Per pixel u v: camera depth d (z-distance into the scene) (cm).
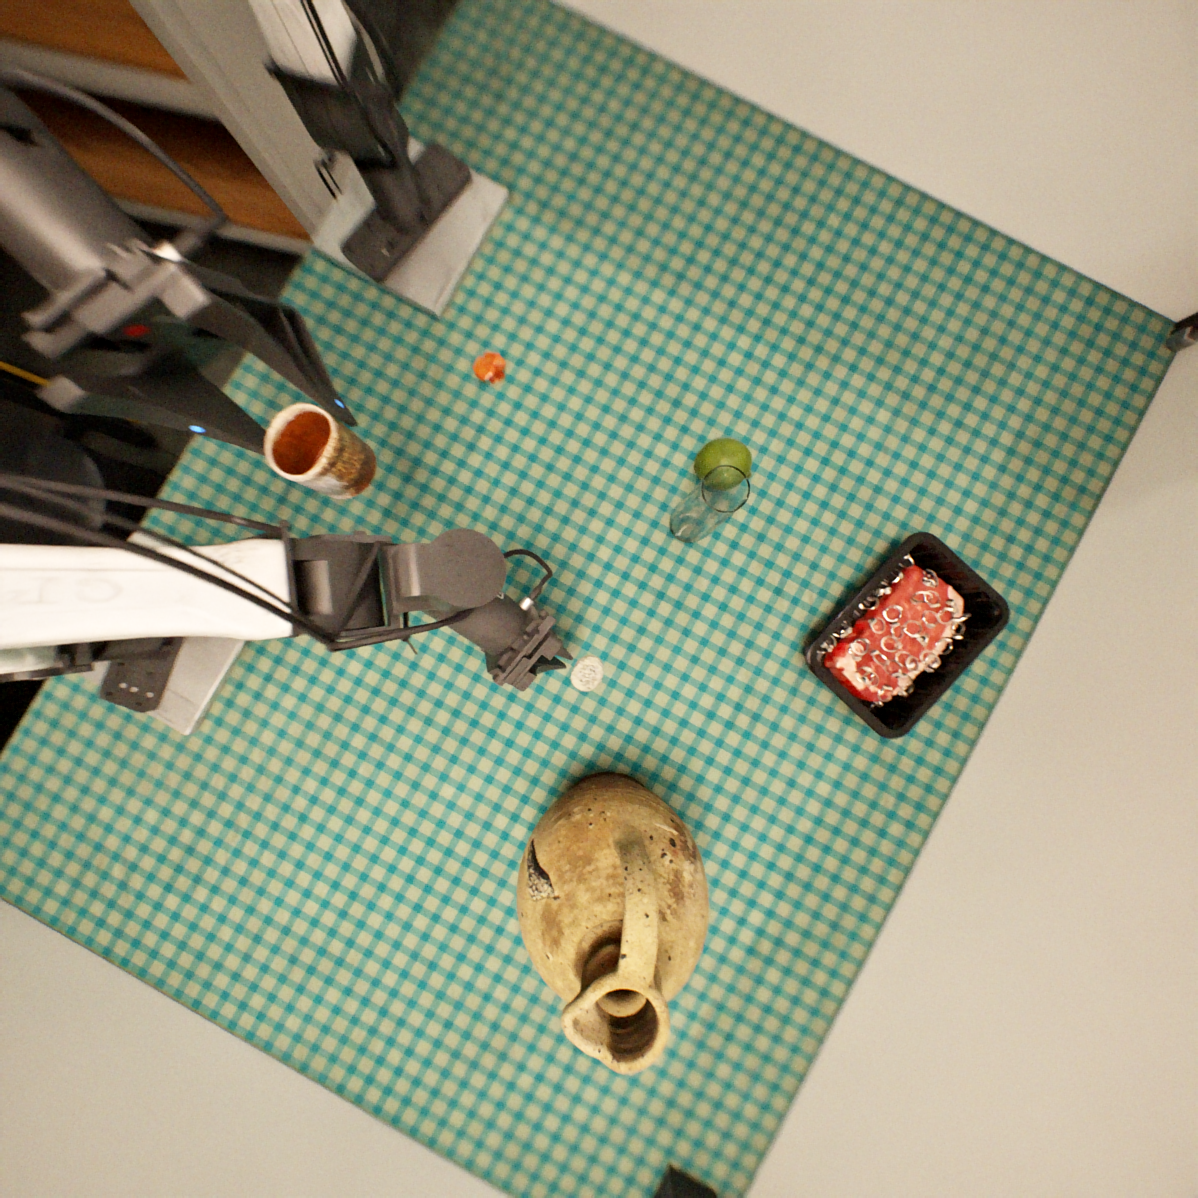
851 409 47.5
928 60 39.7
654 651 46.4
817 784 45.7
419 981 44.8
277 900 45.2
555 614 46.5
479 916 45.1
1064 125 39.1
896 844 45.5
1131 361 47.8
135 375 21.8
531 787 45.7
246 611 21.2
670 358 47.8
